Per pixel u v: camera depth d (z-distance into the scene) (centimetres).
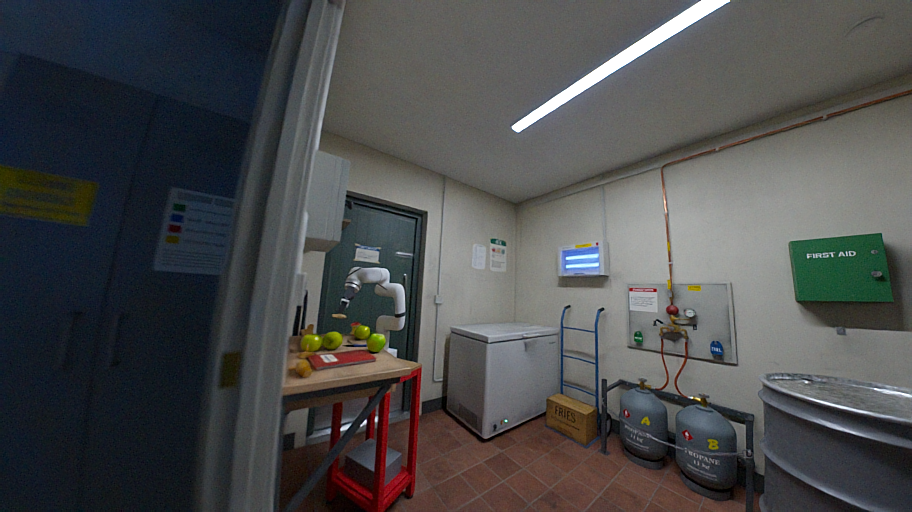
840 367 110.3
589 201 241.2
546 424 204.4
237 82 113.1
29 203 50.5
